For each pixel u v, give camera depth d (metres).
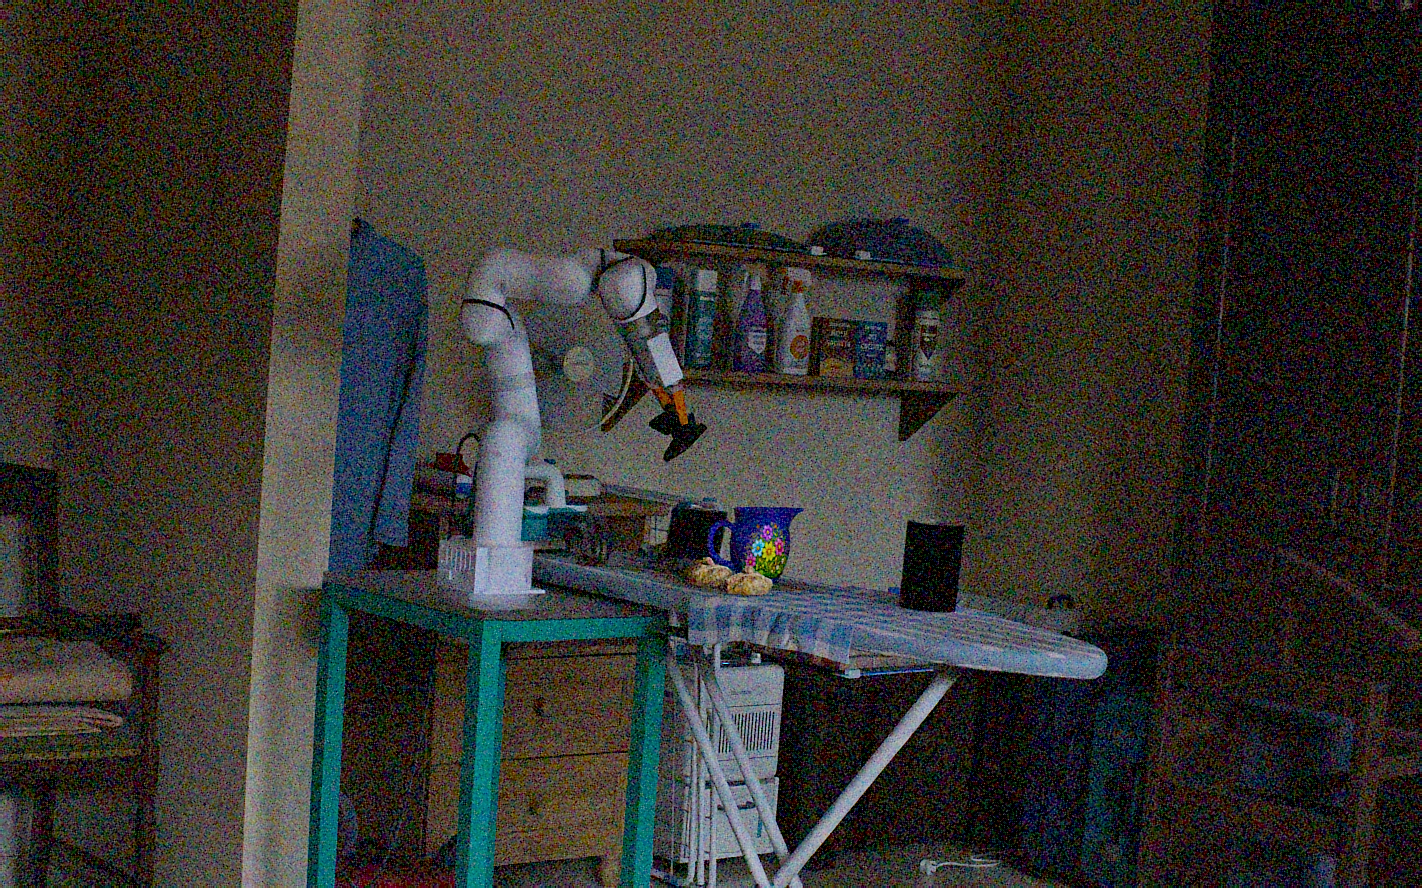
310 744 4.370
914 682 5.991
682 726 5.680
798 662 6.027
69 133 4.890
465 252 5.576
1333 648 5.076
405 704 5.205
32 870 4.788
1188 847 5.361
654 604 3.834
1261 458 5.238
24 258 4.851
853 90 6.327
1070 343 6.511
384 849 4.628
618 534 5.556
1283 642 3.151
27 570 4.921
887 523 6.556
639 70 5.857
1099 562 6.417
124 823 4.660
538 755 5.321
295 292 4.263
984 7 6.622
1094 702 5.736
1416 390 4.930
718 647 5.422
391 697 5.247
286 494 4.290
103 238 4.774
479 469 3.952
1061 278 6.540
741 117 6.084
